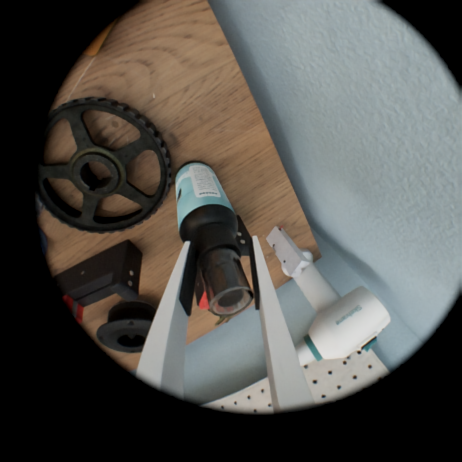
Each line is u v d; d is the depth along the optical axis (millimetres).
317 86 147
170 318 65
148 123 159
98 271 172
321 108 160
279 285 360
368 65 97
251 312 377
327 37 108
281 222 284
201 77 164
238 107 188
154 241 218
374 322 210
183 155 189
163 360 52
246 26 178
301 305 349
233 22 194
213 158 202
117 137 159
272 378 53
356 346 206
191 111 174
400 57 78
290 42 140
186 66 155
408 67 78
